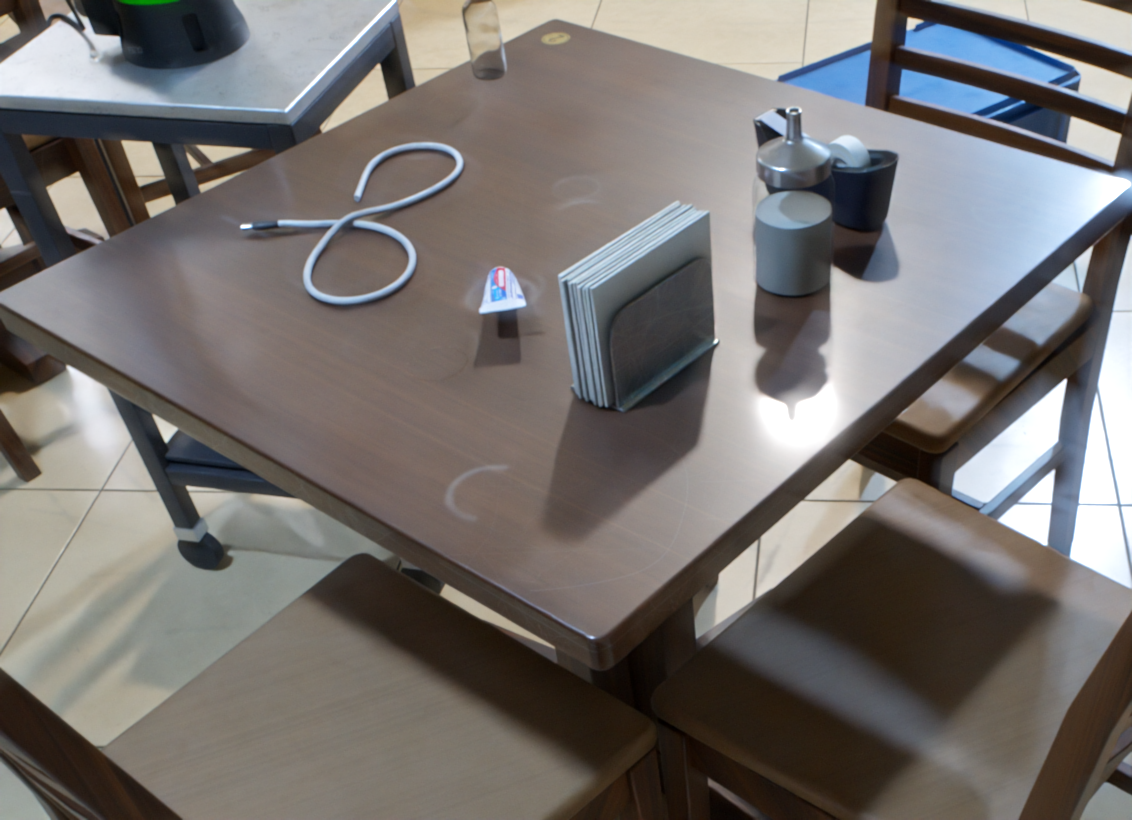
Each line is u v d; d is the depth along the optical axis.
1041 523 2.021
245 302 1.113
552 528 0.896
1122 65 1.438
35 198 1.558
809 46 3.246
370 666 1.231
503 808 1.111
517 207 1.200
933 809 1.087
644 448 0.951
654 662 1.497
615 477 0.930
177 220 1.216
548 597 0.851
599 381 0.961
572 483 0.928
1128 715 0.832
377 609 1.283
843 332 1.038
